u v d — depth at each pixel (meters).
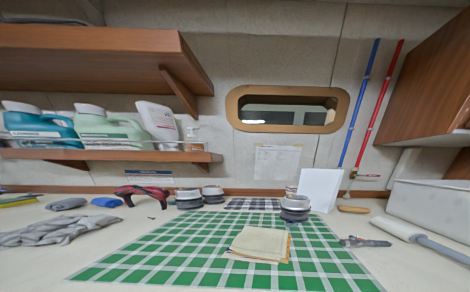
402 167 0.647
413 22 0.458
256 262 0.246
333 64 0.504
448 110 0.371
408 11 0.446
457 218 0.324
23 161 0.653
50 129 0.480
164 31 0.308
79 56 0.346
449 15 0.451
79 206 0.529
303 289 0.194
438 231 0.361
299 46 0.481
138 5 0.435
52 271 0.220
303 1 0.435
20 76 0.435
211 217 0.444
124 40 0.314
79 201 0.511
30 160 0.651
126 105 0.556
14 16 0.444
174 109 0.563
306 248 0.290
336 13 0.447
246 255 0.257
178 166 0.671
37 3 0.432
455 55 0.362
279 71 0.512
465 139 0.454
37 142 0.498
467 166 0.620
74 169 0.673
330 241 0.317
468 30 0.340
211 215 0.460
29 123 0.474
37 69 0.399
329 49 0.486
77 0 0.382
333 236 0.339
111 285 0.197
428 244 0.284
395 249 0.295
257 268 0.232
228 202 0.616
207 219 0.427
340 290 0.194
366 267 0.242
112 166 0.668
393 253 0.282
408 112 0.475
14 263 0.235
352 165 0.676
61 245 0.284
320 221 0.427
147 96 0.543
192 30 0.461
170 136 0.525
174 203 0.588
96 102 0.550
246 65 0.503
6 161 0.652
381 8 0.443
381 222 0.374
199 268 0.229
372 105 0.563
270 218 0.445
